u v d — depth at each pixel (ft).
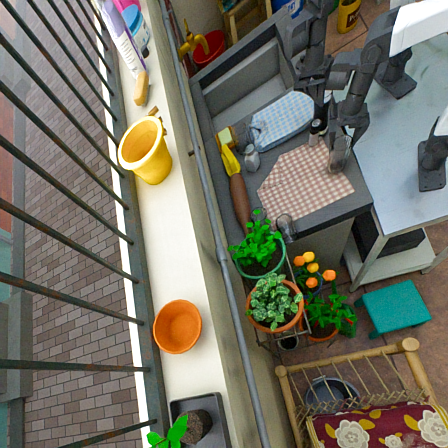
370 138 3.012
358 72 2.073
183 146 2.334
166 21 2.907
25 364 0.922
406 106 2.893
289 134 3.156
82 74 1.944
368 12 5.473
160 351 1.791
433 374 4.040
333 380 4.033
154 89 2.284
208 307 1.675
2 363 0.851
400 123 2.893
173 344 1.679
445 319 4.083
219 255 2.078
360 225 4.131
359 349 4.545
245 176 3.428
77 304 1.254
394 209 2.781
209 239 2.297
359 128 2.447
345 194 2.807
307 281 3.095
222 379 1.551
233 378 1.753
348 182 2.814
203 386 1.600
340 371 4.623
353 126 2.402
